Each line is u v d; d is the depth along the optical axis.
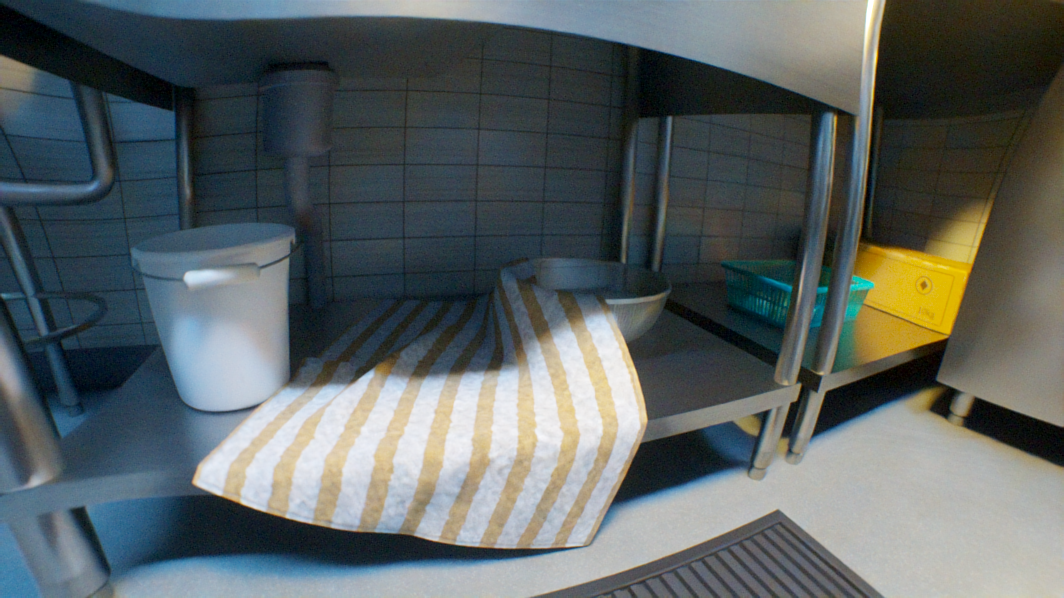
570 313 0.635
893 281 1.007
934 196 1.198
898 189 1.322
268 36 0.380
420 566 0.513
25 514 0.328
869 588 0.442
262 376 0.507
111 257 0.738
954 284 0.847
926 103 1.134
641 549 0.557
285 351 0.551
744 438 0.818
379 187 0.909
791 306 0.616
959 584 0.455
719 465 0.738
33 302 0.622
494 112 0.943
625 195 1.036
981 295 0.711
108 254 0.734
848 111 0.508
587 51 0.966
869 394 0.971
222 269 0.416
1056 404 0.634
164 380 0.531
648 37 0.390
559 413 0.544
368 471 0.430
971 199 1.098
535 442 0.490
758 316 0.937
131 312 0.780
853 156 0.575
